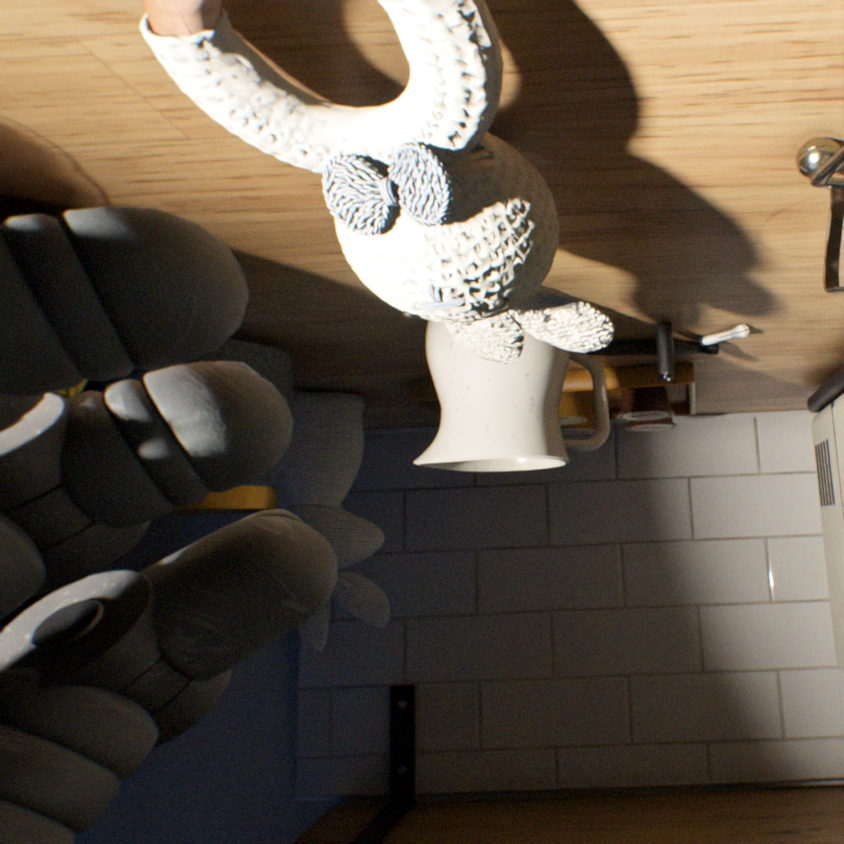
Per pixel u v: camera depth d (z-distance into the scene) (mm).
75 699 72
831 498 548
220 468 79
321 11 152
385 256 177
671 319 389
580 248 286
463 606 701
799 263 313
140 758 78
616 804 642
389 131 161
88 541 74
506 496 720
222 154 206
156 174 216
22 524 69
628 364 492
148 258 59
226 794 683
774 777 667
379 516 719
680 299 356
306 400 520
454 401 314
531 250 187
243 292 68
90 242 57
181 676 83
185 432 76
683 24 161
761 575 700
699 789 675
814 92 189
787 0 155
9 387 58
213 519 732
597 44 166
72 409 73
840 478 515
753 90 187
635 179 232
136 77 171
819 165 208
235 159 209
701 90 186
